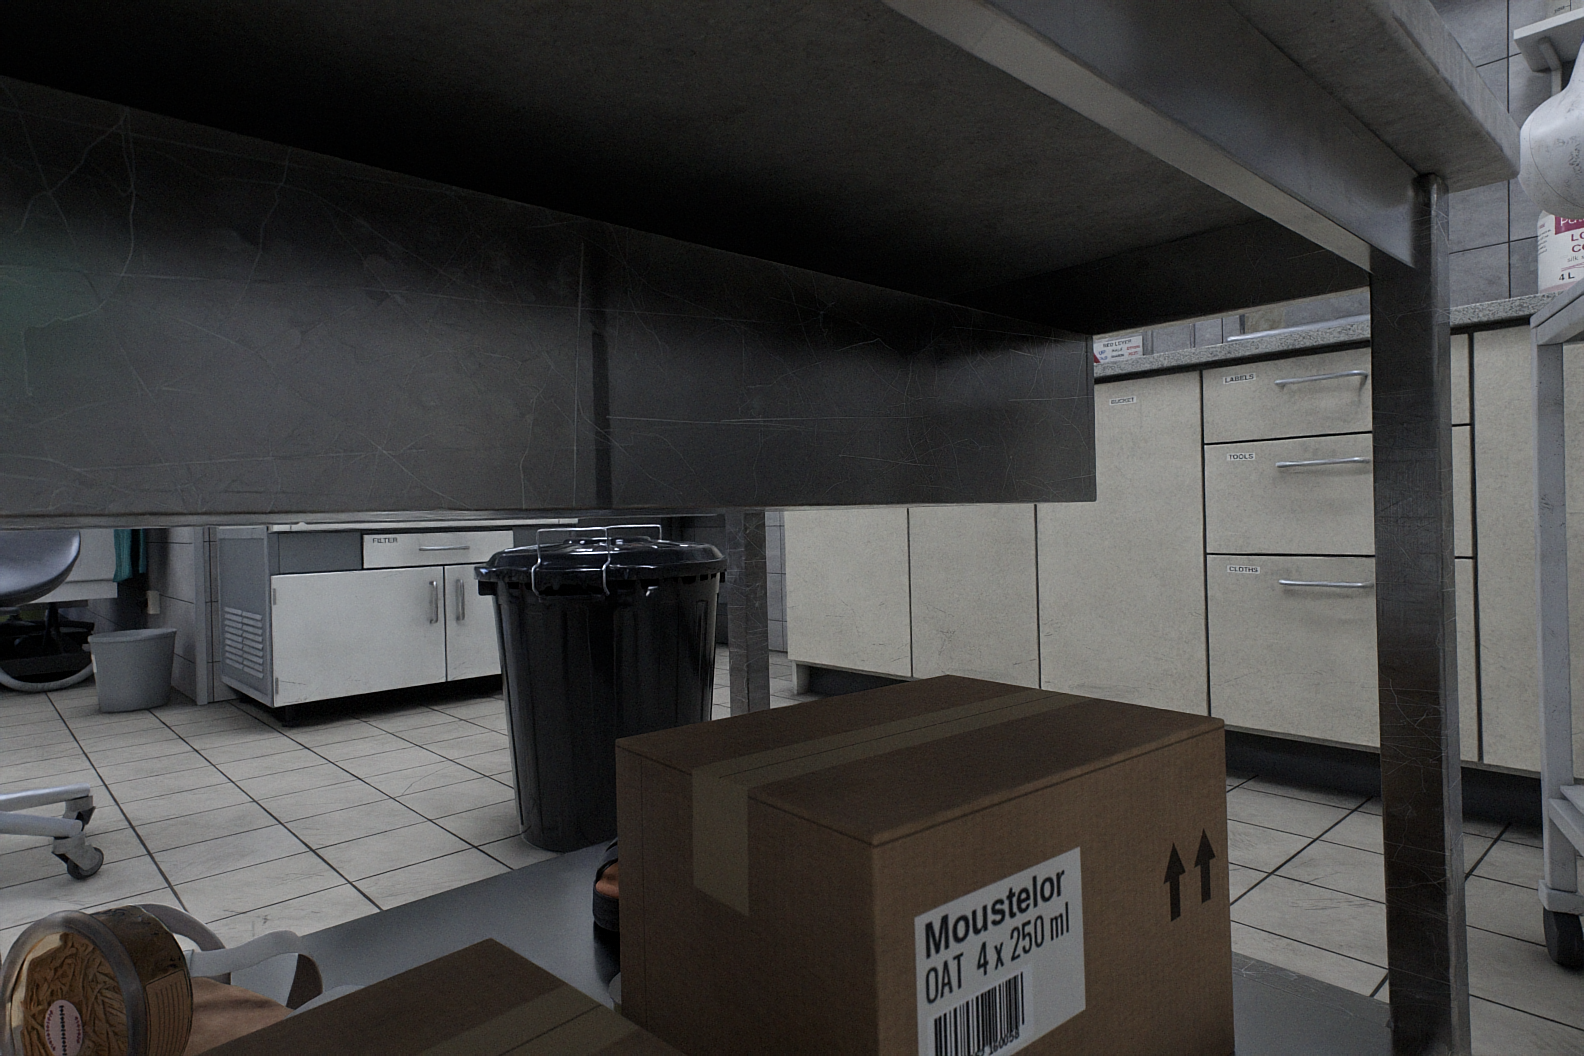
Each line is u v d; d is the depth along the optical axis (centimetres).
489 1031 33.8
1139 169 52.9
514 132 45.7
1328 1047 55.1
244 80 40.0
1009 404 62.6
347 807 183.6
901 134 47.0
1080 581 210.0
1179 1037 51.0
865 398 52.5
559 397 39.0
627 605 150.5
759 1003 42.3
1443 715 54.8
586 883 81.9
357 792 193.7
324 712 278.6
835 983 38.1
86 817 172.3
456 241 36.1
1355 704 169.6
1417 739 55.7
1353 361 168.6
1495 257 201.1
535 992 36.4
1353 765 177.2
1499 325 154.6
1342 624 170.8
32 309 27.3
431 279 35.4
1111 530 204.1
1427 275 54.8
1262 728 181.6
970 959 39.9
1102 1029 46.2
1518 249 198.3
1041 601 217.7
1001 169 52.2
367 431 33.7
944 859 38.9
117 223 28.7
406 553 276.0
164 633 295.4
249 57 38.1
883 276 74.8
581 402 39.8
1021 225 62.5
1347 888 133.7
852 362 51.8
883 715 57.7
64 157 27.9
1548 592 111.1
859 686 273.4
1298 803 171.6
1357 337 166.3
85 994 50.3
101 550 348.5
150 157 29.3
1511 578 152.6
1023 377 63.9
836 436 50.8
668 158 49.4
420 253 35.1
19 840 170.8
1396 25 38.3
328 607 261.0
